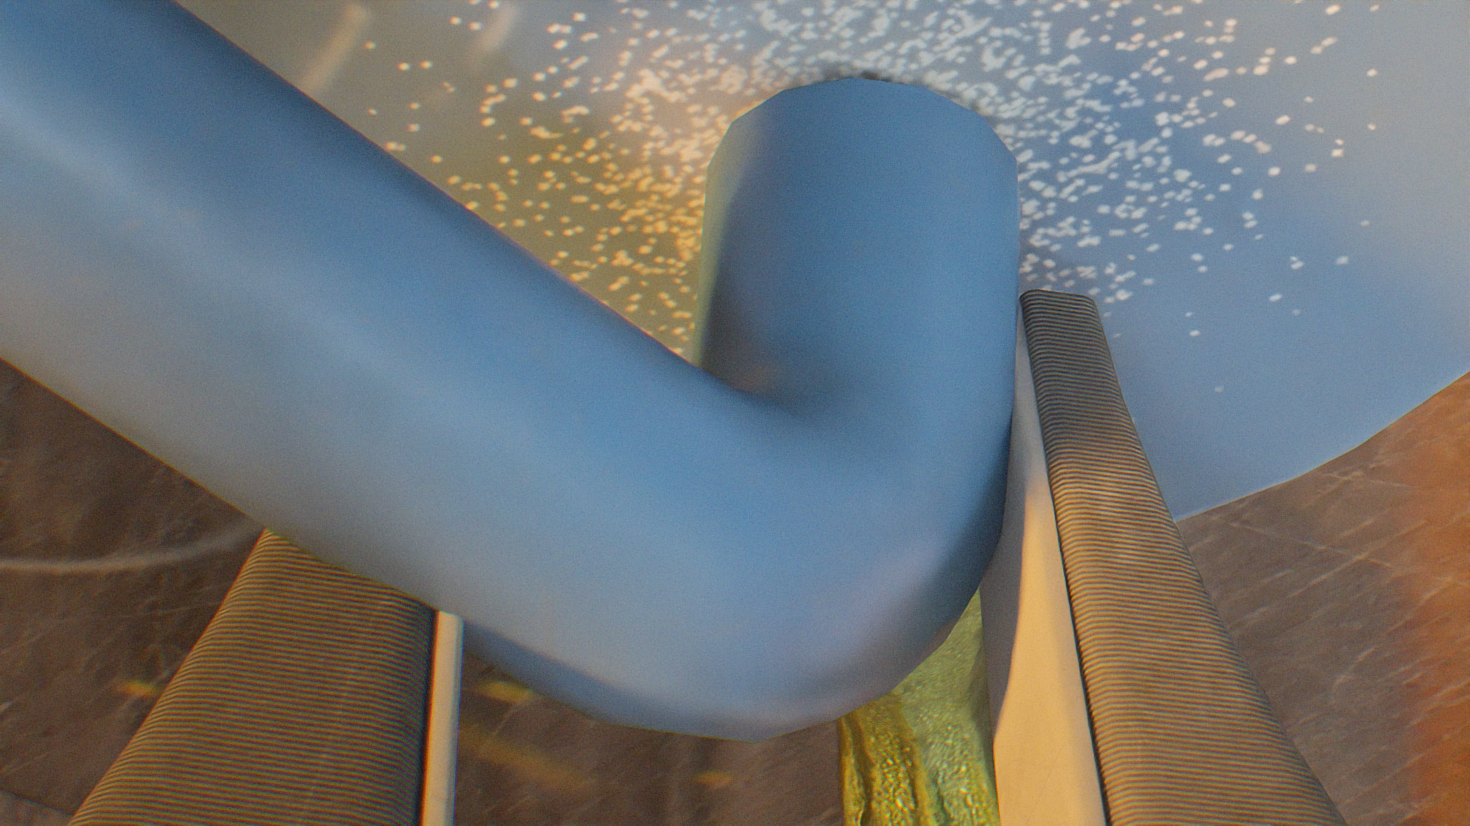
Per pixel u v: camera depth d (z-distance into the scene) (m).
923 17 0.177
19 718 0.632
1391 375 0.197
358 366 0.138
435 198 0.144
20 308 0.132
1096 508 0.163
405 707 0.140
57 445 0.539
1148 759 0.148
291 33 0.177
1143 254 0.190
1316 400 0.199
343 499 0.141
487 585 0.145
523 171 0.184
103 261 0.132
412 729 0.139
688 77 0.180
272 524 0.144
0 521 0.562
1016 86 0.181
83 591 0.584
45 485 0.551
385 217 0.140
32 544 0.569
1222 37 0.179
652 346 0.151
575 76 0.179
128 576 0.579
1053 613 0.157
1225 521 0.561
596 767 0.646
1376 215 0.188
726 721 0.154
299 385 0.137
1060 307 0.178
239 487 0.140
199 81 0.134
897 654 0.159
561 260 0.189
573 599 0.146
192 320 0.134
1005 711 0.162
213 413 0.137
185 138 0.133
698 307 0.174
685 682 0.151
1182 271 0.191
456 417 0.141
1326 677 0.612
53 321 0.133
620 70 0.179
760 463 0.152
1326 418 0.200
